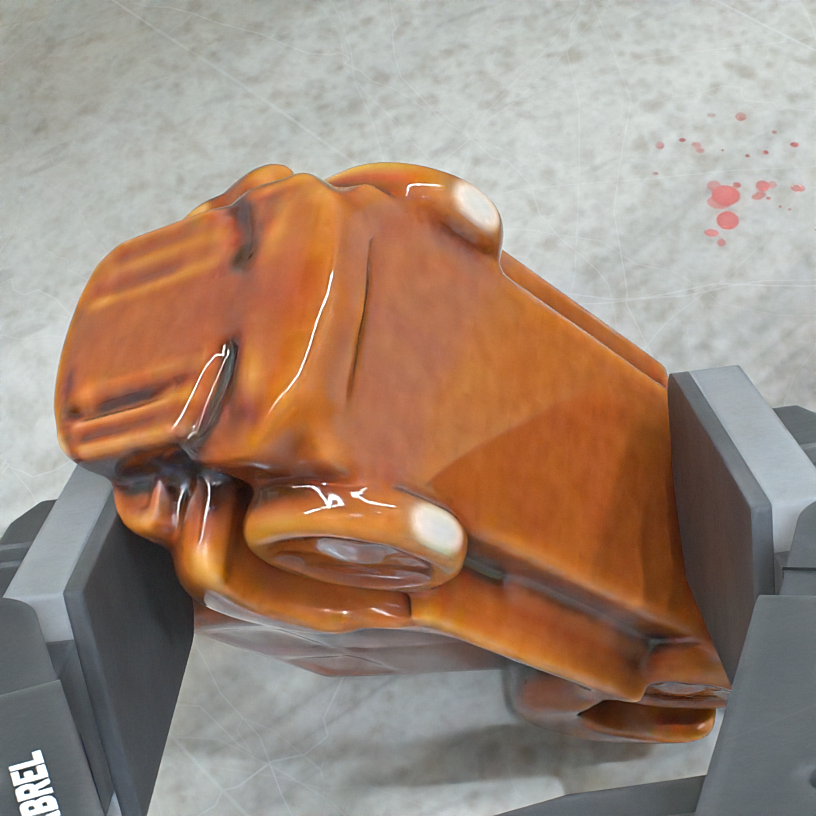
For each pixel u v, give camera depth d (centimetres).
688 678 14.5
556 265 20.2
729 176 20.4
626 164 20.7
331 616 12.5
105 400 12.0
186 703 18.3
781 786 6.2
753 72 21.1
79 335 12.5
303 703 18.1
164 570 13.6
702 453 12.5
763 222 20.0
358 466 10.9
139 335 11.9
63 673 10.4
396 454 11.3
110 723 11.0
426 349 11.8
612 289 19.9
